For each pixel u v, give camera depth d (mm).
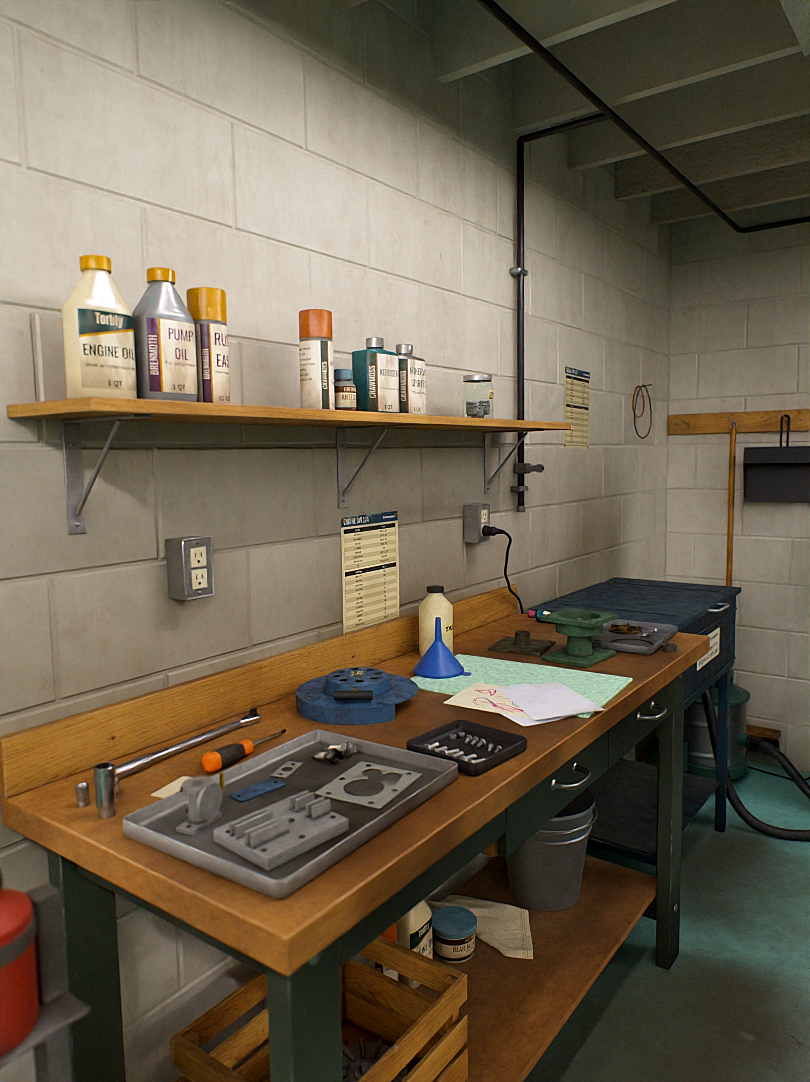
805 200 3163
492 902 2015
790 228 3204
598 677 1701
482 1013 1639
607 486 3027
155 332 1197
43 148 1169
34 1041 667
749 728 3421
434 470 2054
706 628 2463
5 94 1121
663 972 2086
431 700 1575
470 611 2195
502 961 1805
